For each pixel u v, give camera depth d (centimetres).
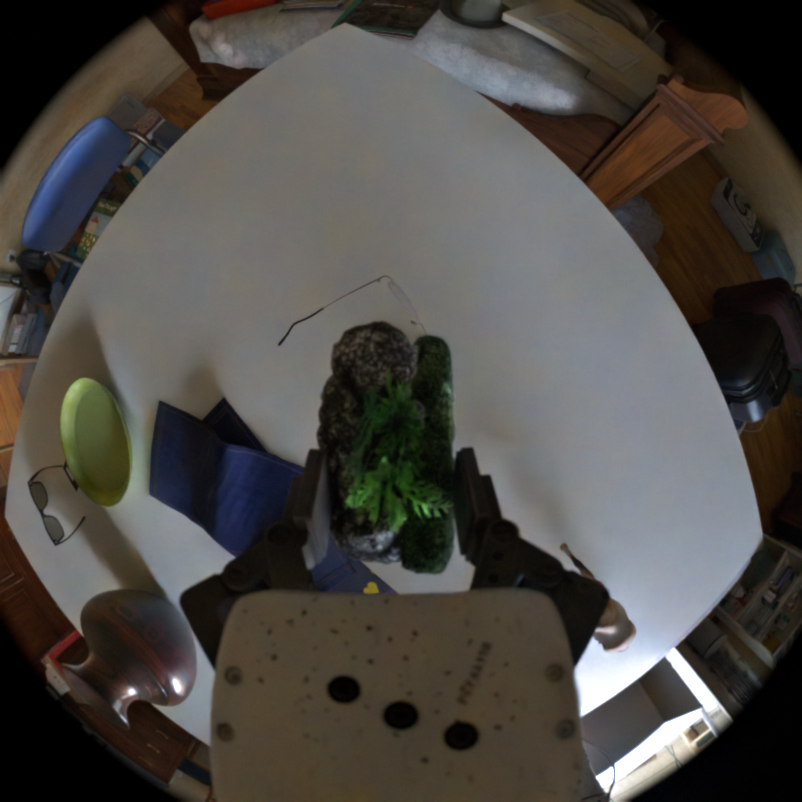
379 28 59.8
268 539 11.0
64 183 48.2
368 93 35.2
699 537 40.2
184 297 38.7
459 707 5.7
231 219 37.5
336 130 36.0
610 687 43.9
